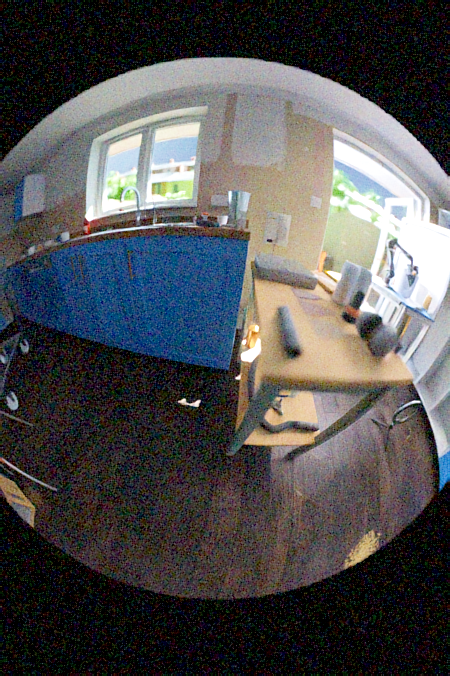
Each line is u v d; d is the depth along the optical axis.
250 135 0.618
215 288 0.778
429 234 0.468
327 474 0.551
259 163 0.769
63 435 0.569
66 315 1.052
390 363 0.262
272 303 0.438
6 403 0.397
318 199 0.841
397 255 1.033
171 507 0.435
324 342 0.314
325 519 0.311
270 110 0.403
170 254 0.705
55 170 0.621
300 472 0.595
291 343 0.253
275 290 0.521
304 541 0.223
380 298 1.400
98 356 1.147
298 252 1.132
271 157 0.720
